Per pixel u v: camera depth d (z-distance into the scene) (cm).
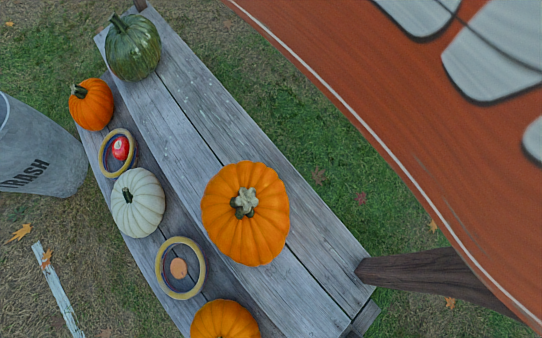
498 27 7.0
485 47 7.5
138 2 79.0
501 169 9.5
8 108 79.7
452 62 9.1
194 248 66.8
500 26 6.9
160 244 71.3
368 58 13.8
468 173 11.5
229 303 57.7
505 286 13.6
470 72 8.5
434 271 24.8
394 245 116.9
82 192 116.5
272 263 55.7
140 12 82.8
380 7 10.8
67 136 107.5
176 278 67.5
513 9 6.6
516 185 9.4
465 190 12.3
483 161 10.2
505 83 7.6
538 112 7.5
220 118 67.5
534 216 9.7
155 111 67.6
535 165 8.5
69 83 143.6
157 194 67.6
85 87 73.2
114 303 100.1
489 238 12.4
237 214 42.3
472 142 10.3
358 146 133.4
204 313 53.5
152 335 96.6
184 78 71.7
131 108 67.8
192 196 60.1
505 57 7.2
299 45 18.6
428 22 9.0
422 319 102.4
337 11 13.4
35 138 86.5
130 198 62.7
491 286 14.6
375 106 15.9
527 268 11.6
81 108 70.4
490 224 11.8
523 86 7.3
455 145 11.5
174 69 72.8
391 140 16.5
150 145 64.1
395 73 12.7
